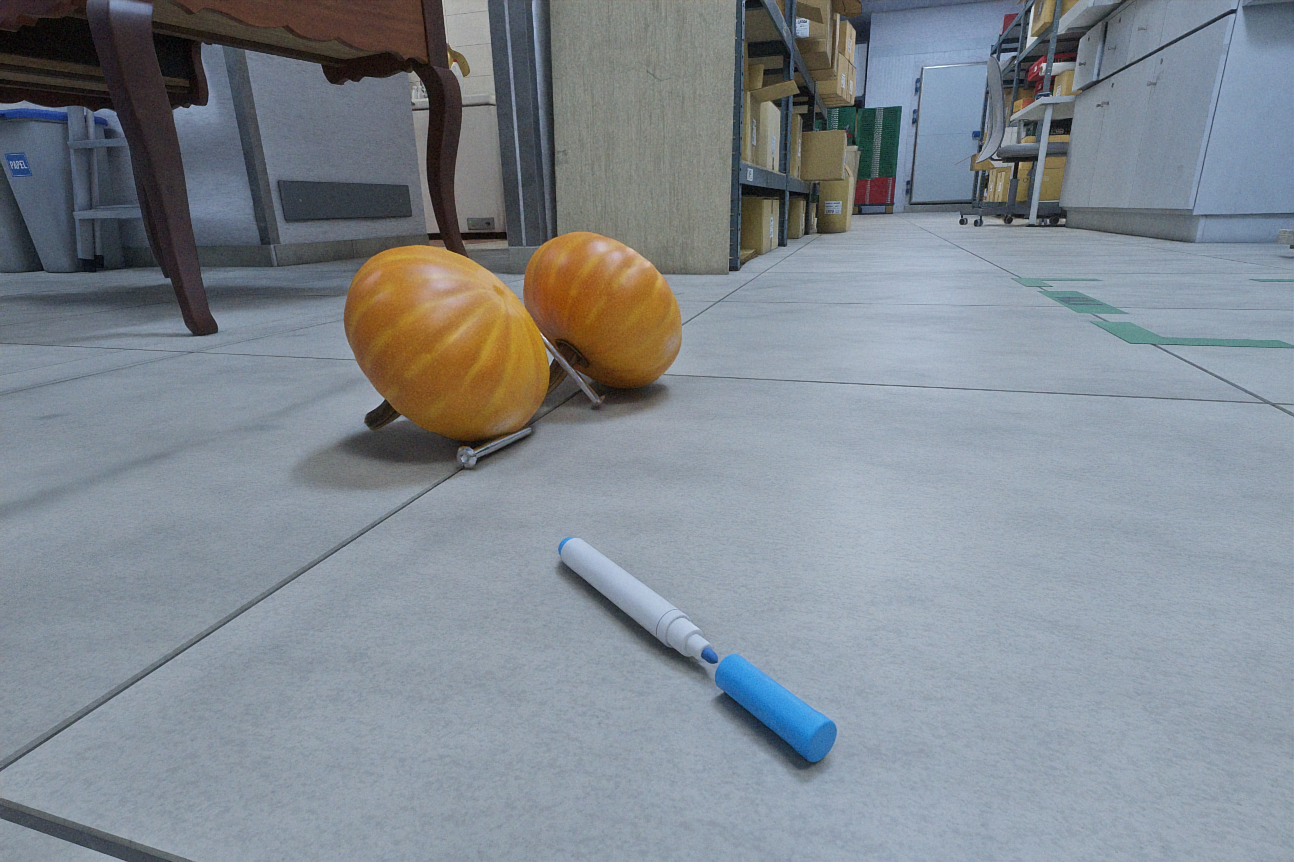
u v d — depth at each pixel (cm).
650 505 41.5
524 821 20.2
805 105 438.3
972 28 1039.5
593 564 31.9
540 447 52.2
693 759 22.3
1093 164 361.1
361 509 42.0
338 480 46.7
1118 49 336.4
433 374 45.3
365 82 290.3
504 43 178.5
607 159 182.7
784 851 19.1
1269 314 101.2
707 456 49.4
